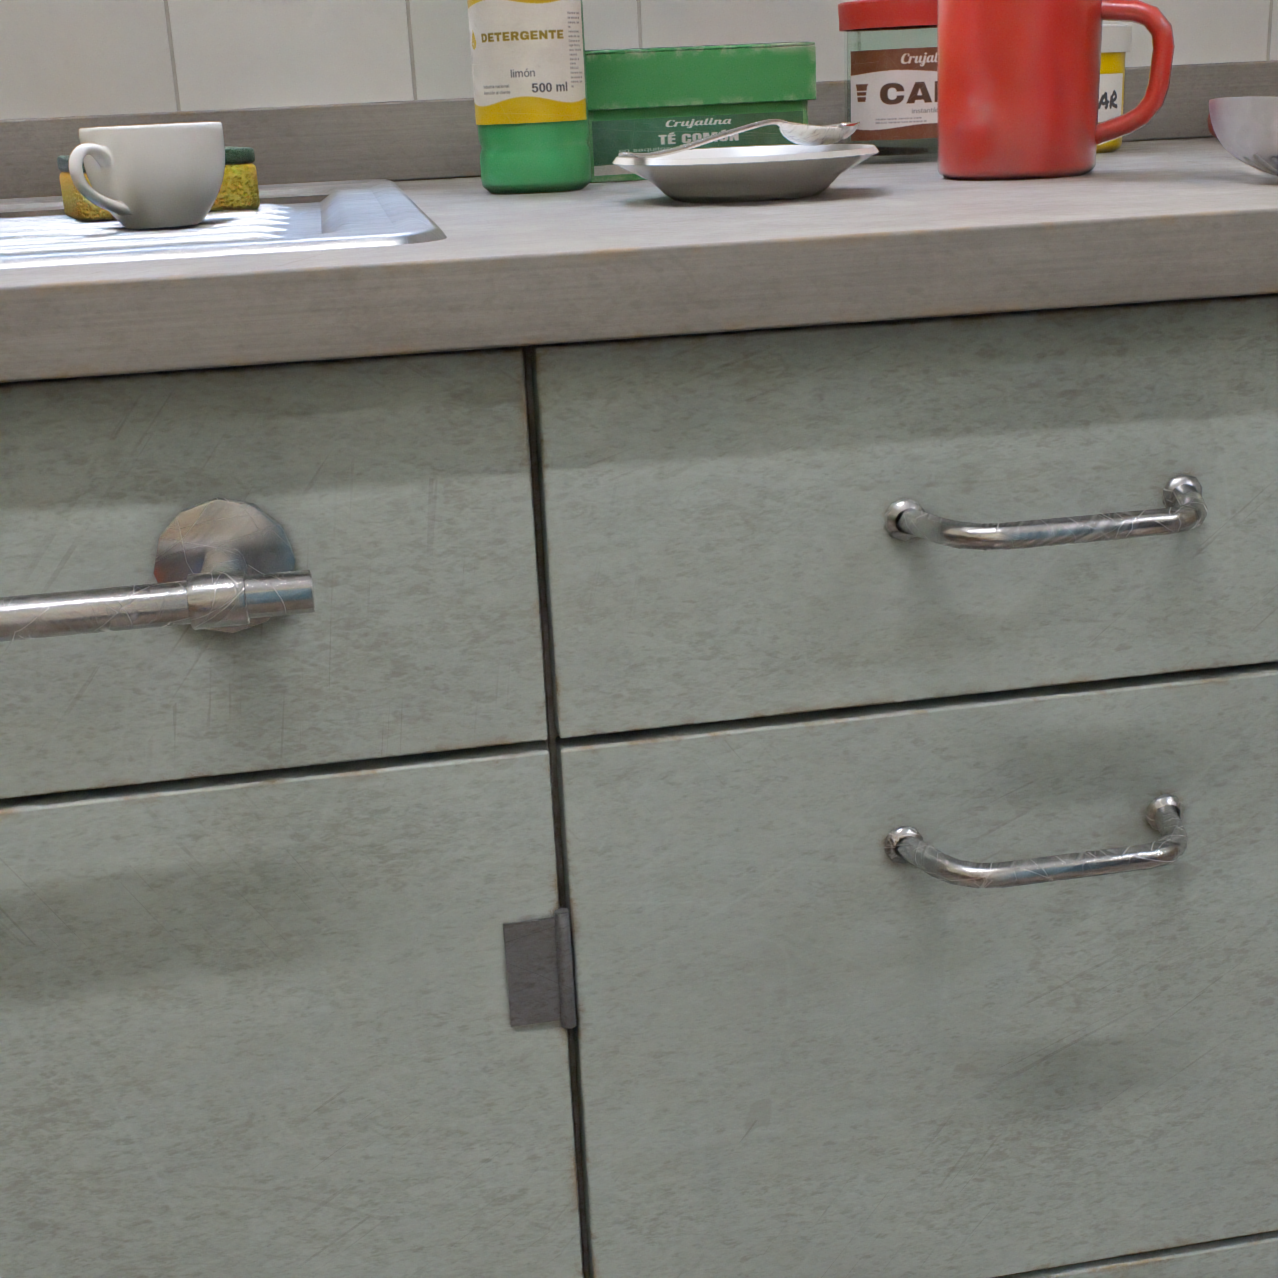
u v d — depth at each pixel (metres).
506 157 0.888
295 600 0.540
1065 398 0.621
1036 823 0.672
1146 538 0.644
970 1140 0.711
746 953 0.665
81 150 0.756
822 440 0.609
